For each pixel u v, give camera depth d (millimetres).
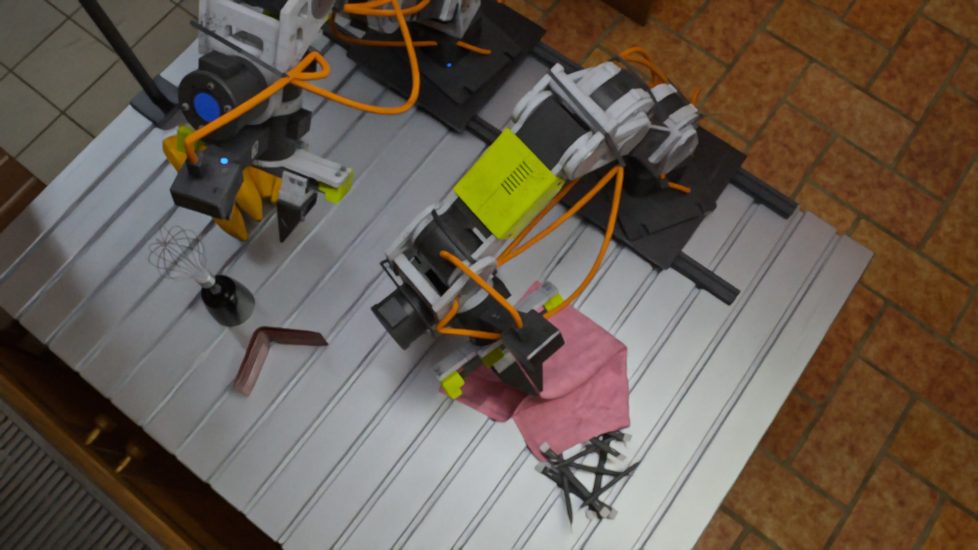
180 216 1054
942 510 1638
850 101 1959
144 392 976
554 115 689
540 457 944
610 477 947
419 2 855
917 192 1879
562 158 682
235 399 974
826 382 1727
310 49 647
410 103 699
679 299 1021
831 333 1763
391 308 777
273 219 1055
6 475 950
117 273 1040
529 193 697
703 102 1957
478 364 849
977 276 1810
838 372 1734
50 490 946
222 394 980
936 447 1681
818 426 1695
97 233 1049
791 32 2025
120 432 1331
